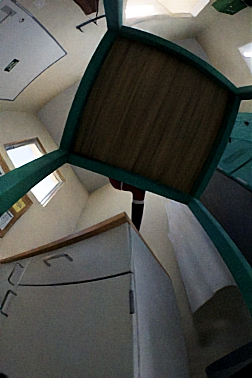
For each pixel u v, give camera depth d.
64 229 1.590
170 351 0.145
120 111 0.319
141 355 0.092
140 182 0.365
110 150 0.361
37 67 0.968
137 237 0.422
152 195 1.482
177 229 0.812
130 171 0.381
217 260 0.484
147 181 0.363
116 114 0.323
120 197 1.866
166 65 0.259
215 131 0.327
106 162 0.375
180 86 0.283
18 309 0.236
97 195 2.418
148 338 0.139
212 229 0.261
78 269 0.330
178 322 0.328
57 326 0.172
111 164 0.377
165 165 0.376
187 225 0.800
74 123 0.304
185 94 0.291
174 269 0.660
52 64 1.080
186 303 0.444
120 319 0.162
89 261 0.341
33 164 0.204
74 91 1.979
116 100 0.307
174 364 0.102
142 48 0.240
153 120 0.327
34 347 0.105
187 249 0.651
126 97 0.304
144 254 0.398
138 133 0.342
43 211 1.405
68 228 1.671
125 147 0.358
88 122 0.331
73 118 0.299
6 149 1.255
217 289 0.372
